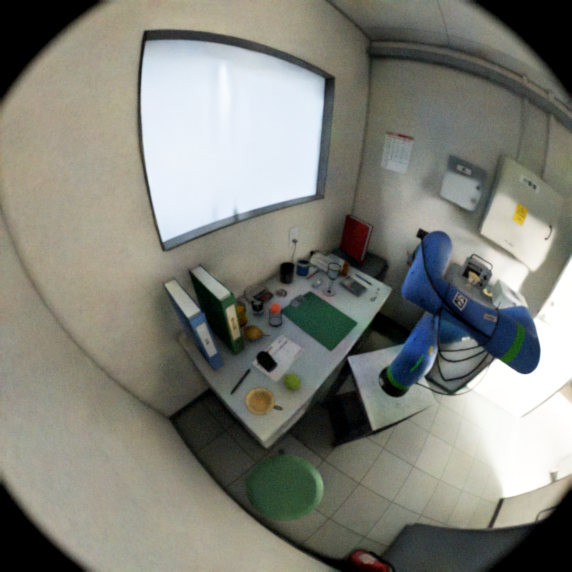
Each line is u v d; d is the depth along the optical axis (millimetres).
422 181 1061
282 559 290
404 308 1655
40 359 194
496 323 318
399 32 342
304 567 264
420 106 745
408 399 656
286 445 1033
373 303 1048
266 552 307
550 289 534
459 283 948
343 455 972
